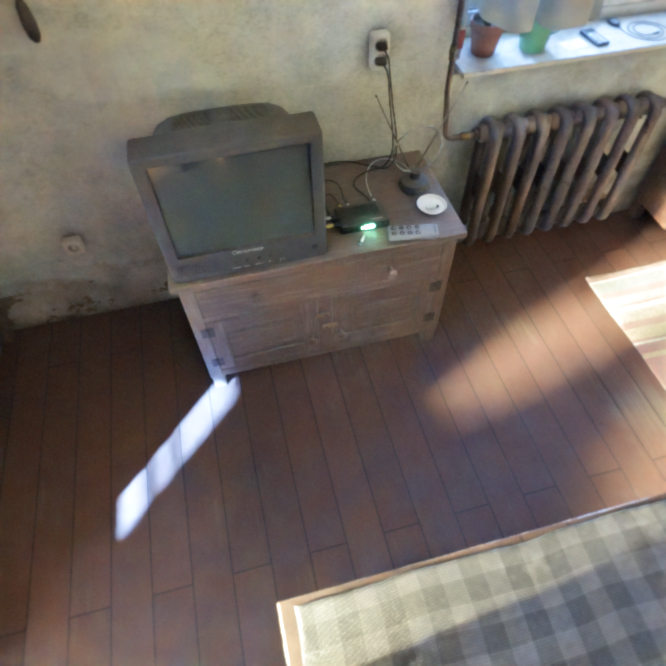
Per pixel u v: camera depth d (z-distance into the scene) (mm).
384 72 1760
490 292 2346
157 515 1781
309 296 1774
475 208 2139
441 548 1706
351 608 932
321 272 1694
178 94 1645
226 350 1893
